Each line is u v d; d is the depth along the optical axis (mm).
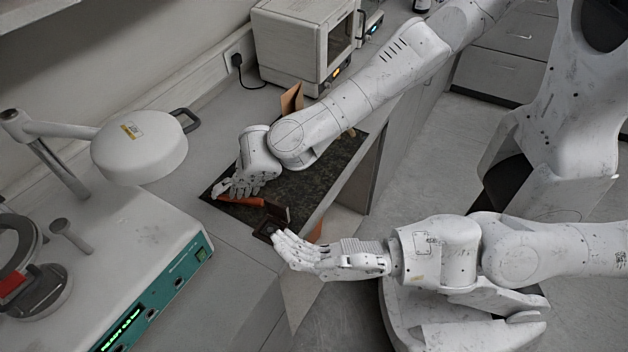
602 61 483
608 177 613
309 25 1039
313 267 450
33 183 811
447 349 1188
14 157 794
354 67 1381
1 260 706
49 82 793
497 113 2530
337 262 410
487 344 1196
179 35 1046
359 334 1580
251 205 939
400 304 1366
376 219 1973
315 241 1743
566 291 1685
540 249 445
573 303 1648
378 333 1581
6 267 519
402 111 1492
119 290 658
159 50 1006
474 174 2168
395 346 1309
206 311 776
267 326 1007
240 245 880
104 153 562
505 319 1368
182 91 1087
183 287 814
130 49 929
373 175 1609
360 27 1435
